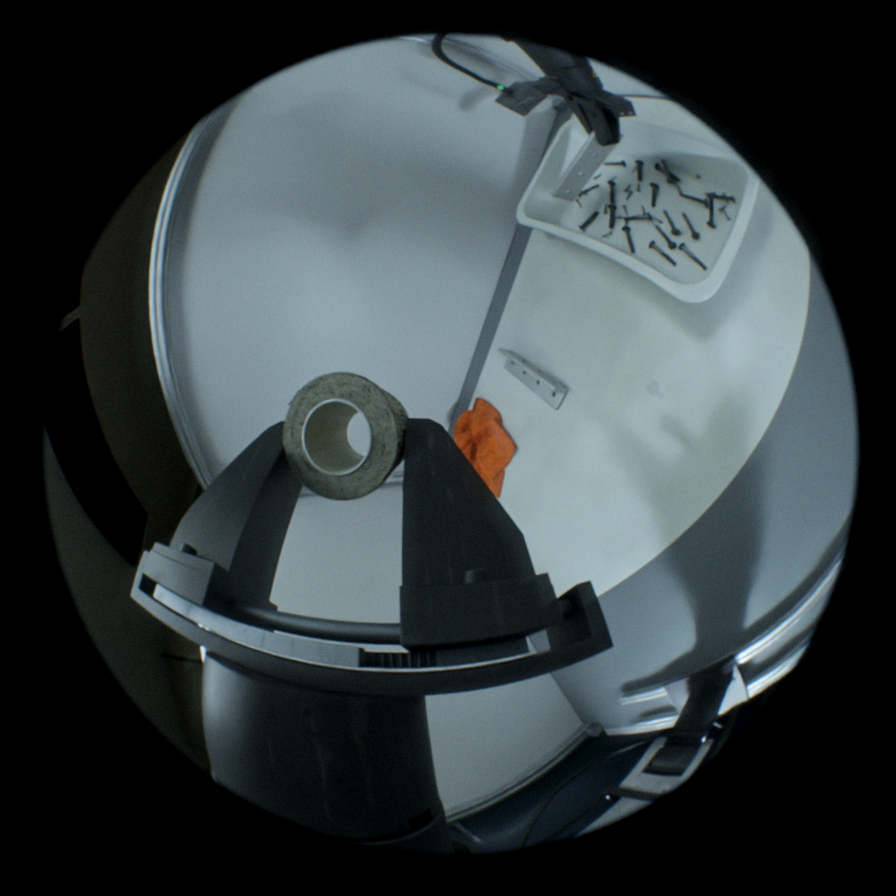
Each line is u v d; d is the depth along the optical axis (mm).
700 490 192
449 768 181
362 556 526
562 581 383
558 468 393
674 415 221
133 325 435
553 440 399
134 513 503
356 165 206
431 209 314
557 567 395
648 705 163
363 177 228
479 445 540
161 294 153
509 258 427
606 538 313
